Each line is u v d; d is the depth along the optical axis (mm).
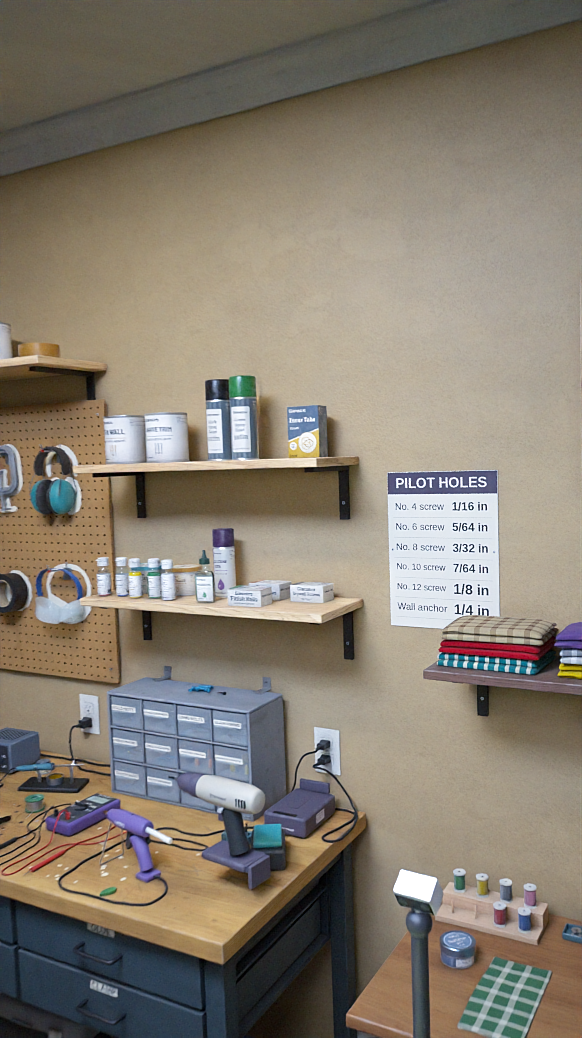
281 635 2150
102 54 1946
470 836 1948
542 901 1879
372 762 2055
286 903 1714
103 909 1648
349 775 2089
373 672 2033
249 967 1898
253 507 2158
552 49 1719
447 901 1876
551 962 1674
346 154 1954
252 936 1602
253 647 2194
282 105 2023
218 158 2121
